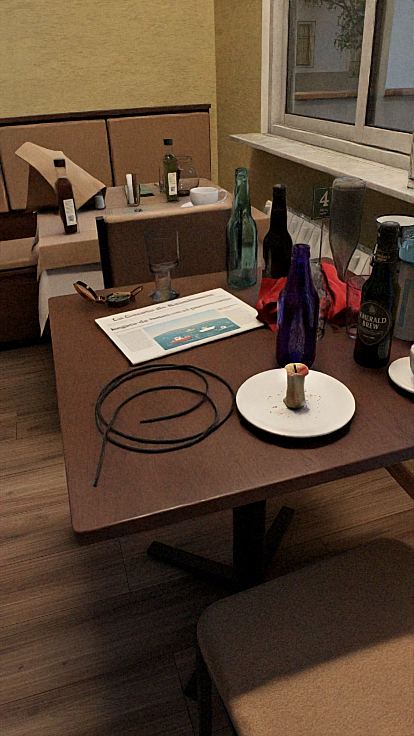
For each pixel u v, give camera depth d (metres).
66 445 0.689
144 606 1.292
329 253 1.580
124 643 1.209
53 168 1.649
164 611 1.279
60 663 1.170
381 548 0.872
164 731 1.040
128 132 2.486
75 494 0.610
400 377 0.785
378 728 0.632
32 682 1.133
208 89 2.571
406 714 0.644
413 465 1.549
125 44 2.364
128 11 2.301
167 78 2.489
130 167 2.569
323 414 0.712
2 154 2.365
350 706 0.656
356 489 1.618
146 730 1.042
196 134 2.587
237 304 1.047
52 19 2.229
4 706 1.089
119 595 1.322
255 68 2.092
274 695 0.673
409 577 0.820
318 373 0.789
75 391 0.802
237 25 2.180
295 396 0.716
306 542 1.448
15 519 1.557
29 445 1.862
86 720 1.062
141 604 1.297
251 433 0.698
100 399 0.767
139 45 2.383
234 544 1.195
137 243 1.383
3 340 2.417
